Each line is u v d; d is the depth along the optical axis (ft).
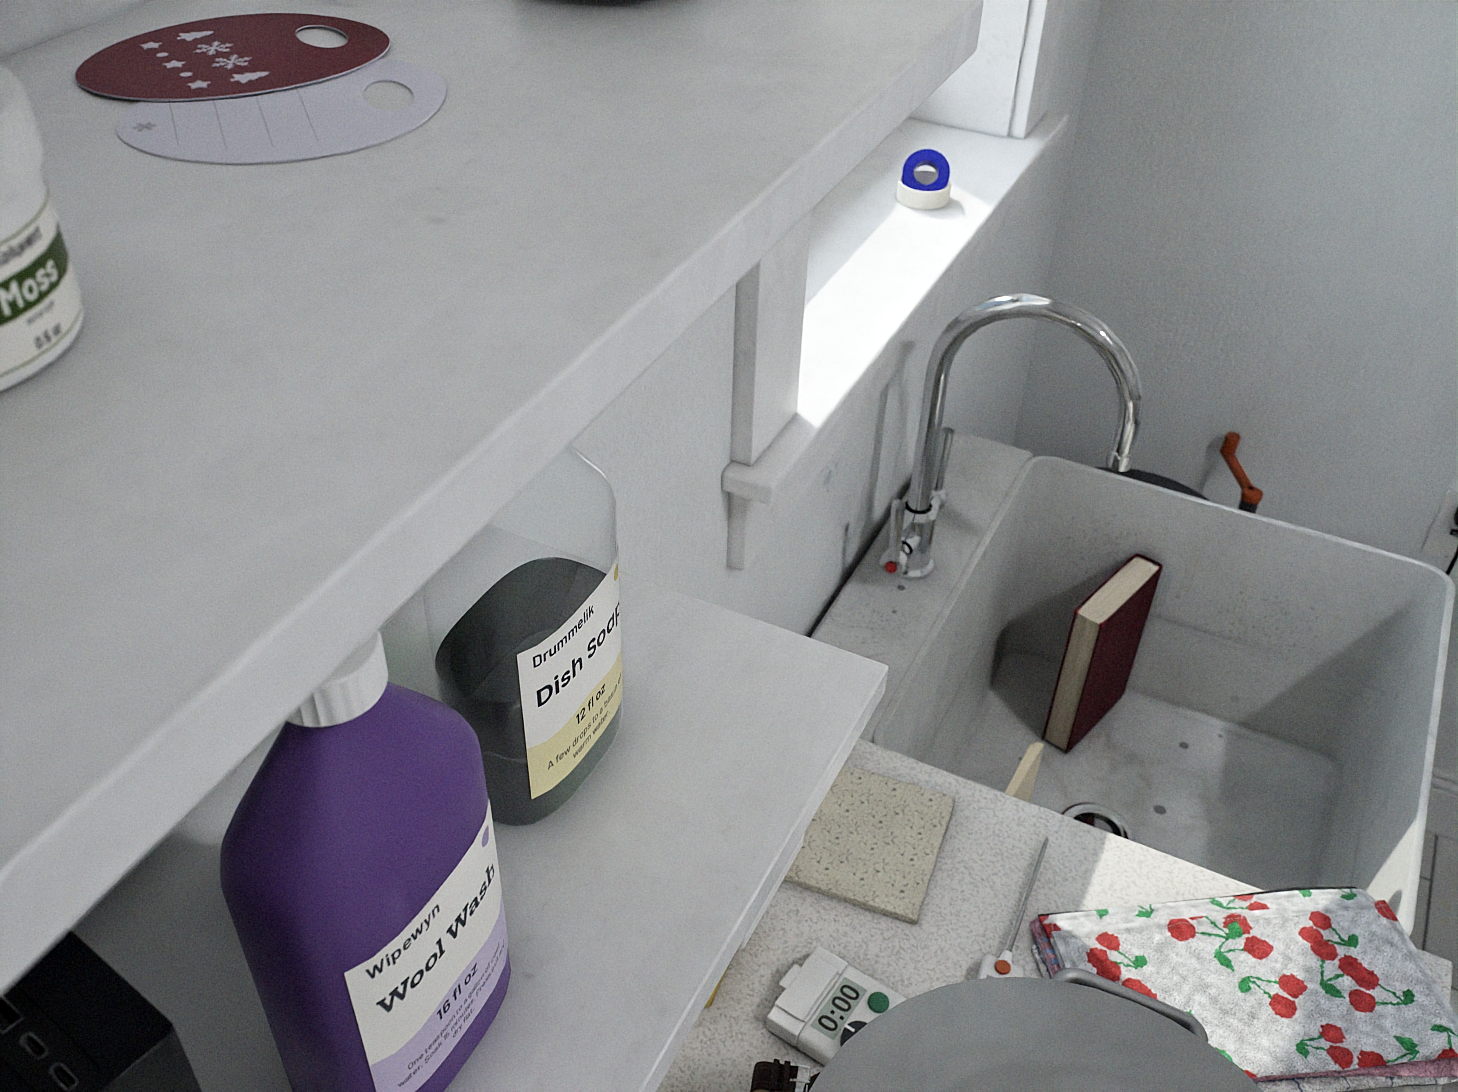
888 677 4.478
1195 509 5.278
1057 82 5.654
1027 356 7.010
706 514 3.471
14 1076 1.077
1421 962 3.390
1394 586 5.071
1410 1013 3.277
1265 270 6.272
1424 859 7.450
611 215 1.077
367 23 1.409
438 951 1.463
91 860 0.629
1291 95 5.795
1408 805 4.225
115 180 1.109
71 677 0.672
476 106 1.243
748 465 3.485
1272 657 5.465
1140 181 6.302
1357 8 5.496
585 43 1.375
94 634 0.696
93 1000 1.130
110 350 0.907
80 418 0.845
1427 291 5.997
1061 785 5.458
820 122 1.230
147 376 0.884
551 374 0.895
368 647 1.249
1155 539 5.427
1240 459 6.875
